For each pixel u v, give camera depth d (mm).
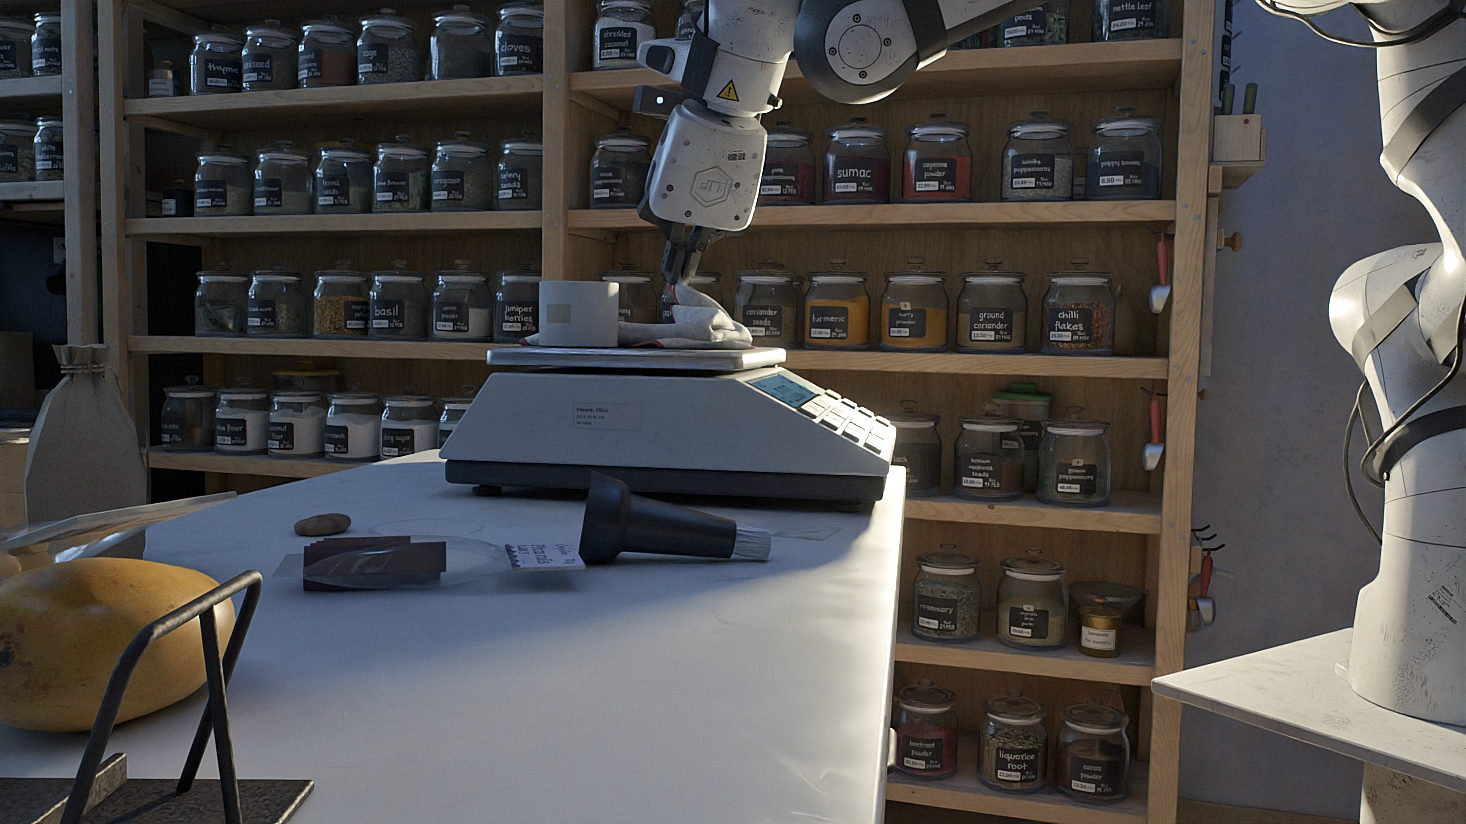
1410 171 868
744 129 989
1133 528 1826
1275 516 2062
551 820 334
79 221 2391
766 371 1104
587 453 937
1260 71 2022
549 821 334
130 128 2510
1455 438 866
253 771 366
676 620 569
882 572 693
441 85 2156
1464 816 867
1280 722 866
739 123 1001
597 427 934
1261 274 2044
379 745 391
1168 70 1903
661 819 336
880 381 2237
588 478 943
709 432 918
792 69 1948
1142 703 2096
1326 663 1020
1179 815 2135
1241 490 2077
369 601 596
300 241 2630
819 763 383
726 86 956
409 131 2523
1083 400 2123
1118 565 2122
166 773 363
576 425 937
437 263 2523
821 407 995
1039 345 2141
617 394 929
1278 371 2045
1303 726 852
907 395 2223
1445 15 815
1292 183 2018
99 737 257
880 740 406
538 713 427
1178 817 2136
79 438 605
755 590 638
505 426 948
